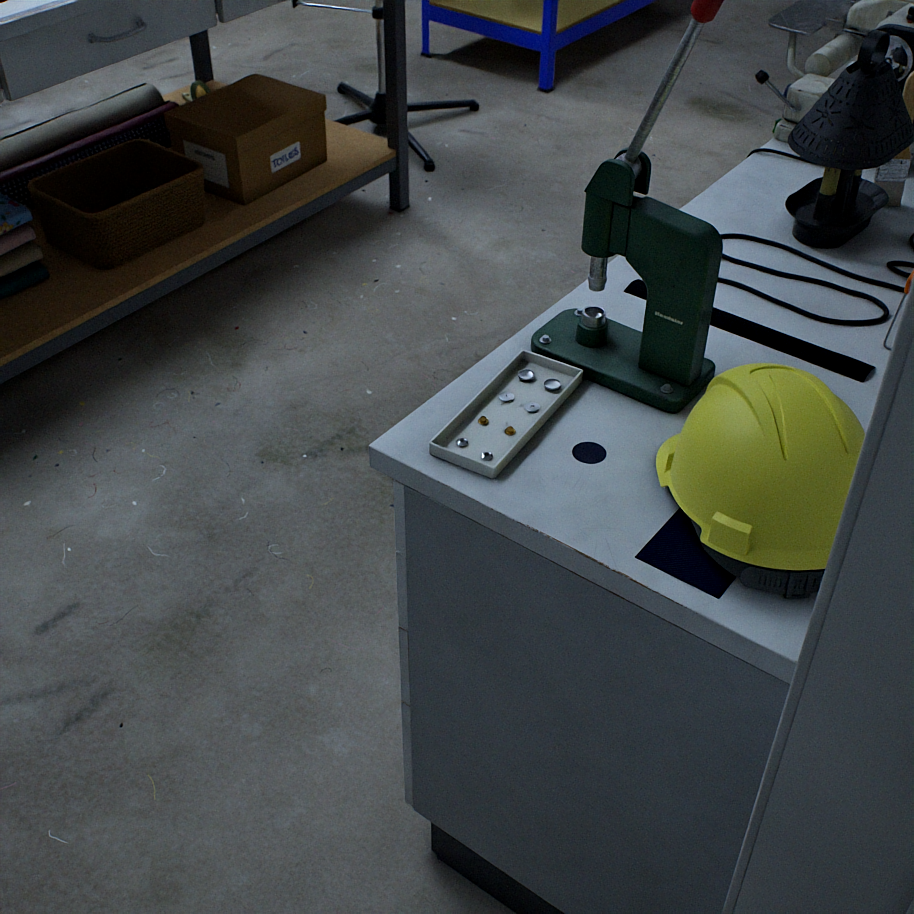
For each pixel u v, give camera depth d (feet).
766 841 3.226
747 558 3.800
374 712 6.728
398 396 9.128
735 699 3.923
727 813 4.279
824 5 7.249
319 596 7.441
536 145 12.768
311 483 8.303
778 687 3.763
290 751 6.511
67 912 5.753
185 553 7.734
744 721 3.953
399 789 6.325
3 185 9.815
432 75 14.318
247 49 14.940
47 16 7.375
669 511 4.202
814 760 2.932
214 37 15.266
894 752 2.745
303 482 8.311
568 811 4.964
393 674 6.949
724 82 14.239
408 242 11.049
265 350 9.608
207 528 7.926
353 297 10.268
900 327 2.191
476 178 12.122
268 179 10.318
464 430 4.544
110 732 6.600
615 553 4.030
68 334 8.752
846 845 3.025
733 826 4.297
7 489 8.218
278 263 10.716
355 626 7.245
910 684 2.605
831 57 6.640
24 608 7.334
